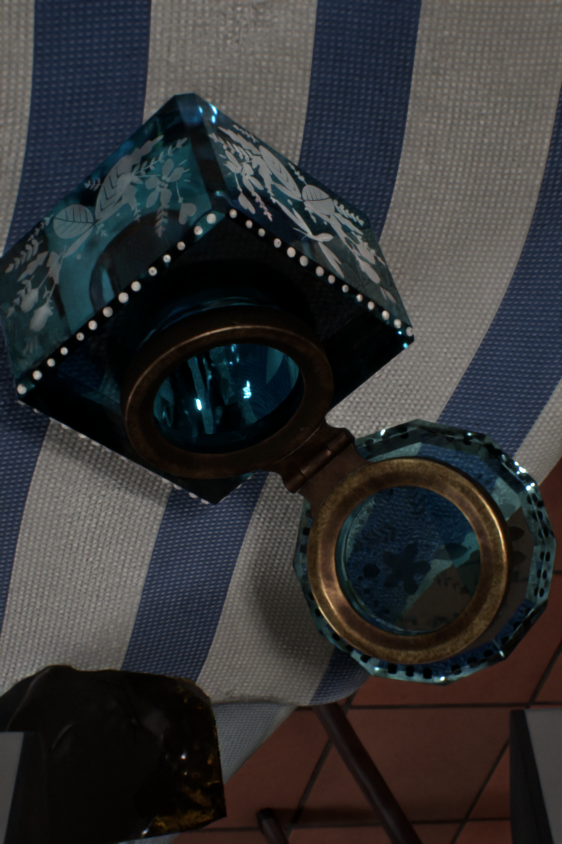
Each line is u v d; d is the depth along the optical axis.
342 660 0.545
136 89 0.406
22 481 0.475
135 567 0.505
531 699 2.174
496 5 0.412
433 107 0.426
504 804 2.302
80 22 0.392
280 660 0.541
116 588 0.509
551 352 0.482
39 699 0.507
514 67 0.424
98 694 0.514
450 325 0.472
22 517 0.484
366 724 2.134
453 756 2.212
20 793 0.273
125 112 0.409
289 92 0.415
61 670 0.509
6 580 0.498
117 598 0.512
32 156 0.412
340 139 0.426
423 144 0.433
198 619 0.524
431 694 2.123
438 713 2.149
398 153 0.433
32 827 0.278
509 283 0.466
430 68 0.419
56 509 0.484
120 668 0.531
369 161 0.432
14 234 0.424
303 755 2.147
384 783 1.617
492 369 0.484
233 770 0.579
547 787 0.269
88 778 0.515
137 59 0.401
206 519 0.499
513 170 0.443
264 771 2.151
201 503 0.494
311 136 0.424
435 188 0.442
